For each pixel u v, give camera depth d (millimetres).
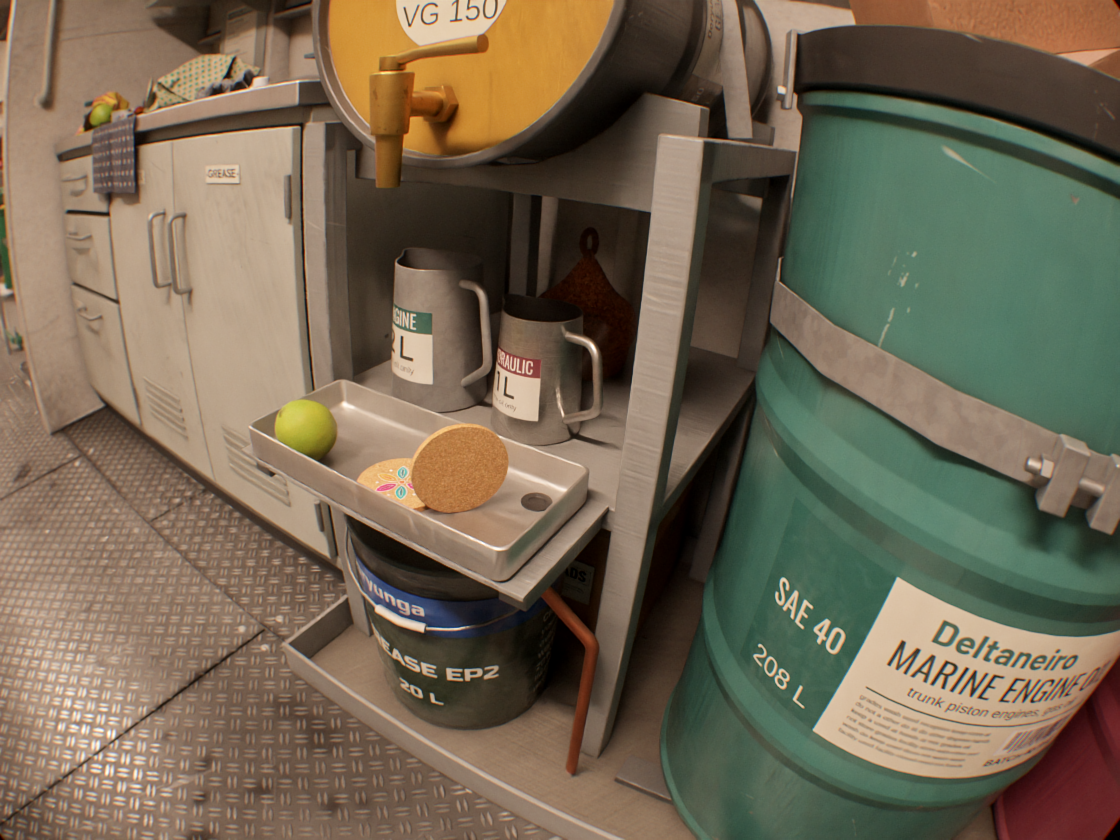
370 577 756
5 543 1037
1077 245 258
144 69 1386
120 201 1045
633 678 991
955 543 367
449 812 740
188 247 934
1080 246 257
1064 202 256
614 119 570
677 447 766
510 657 805
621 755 847
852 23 798
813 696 502
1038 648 347
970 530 359
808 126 475
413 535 559
